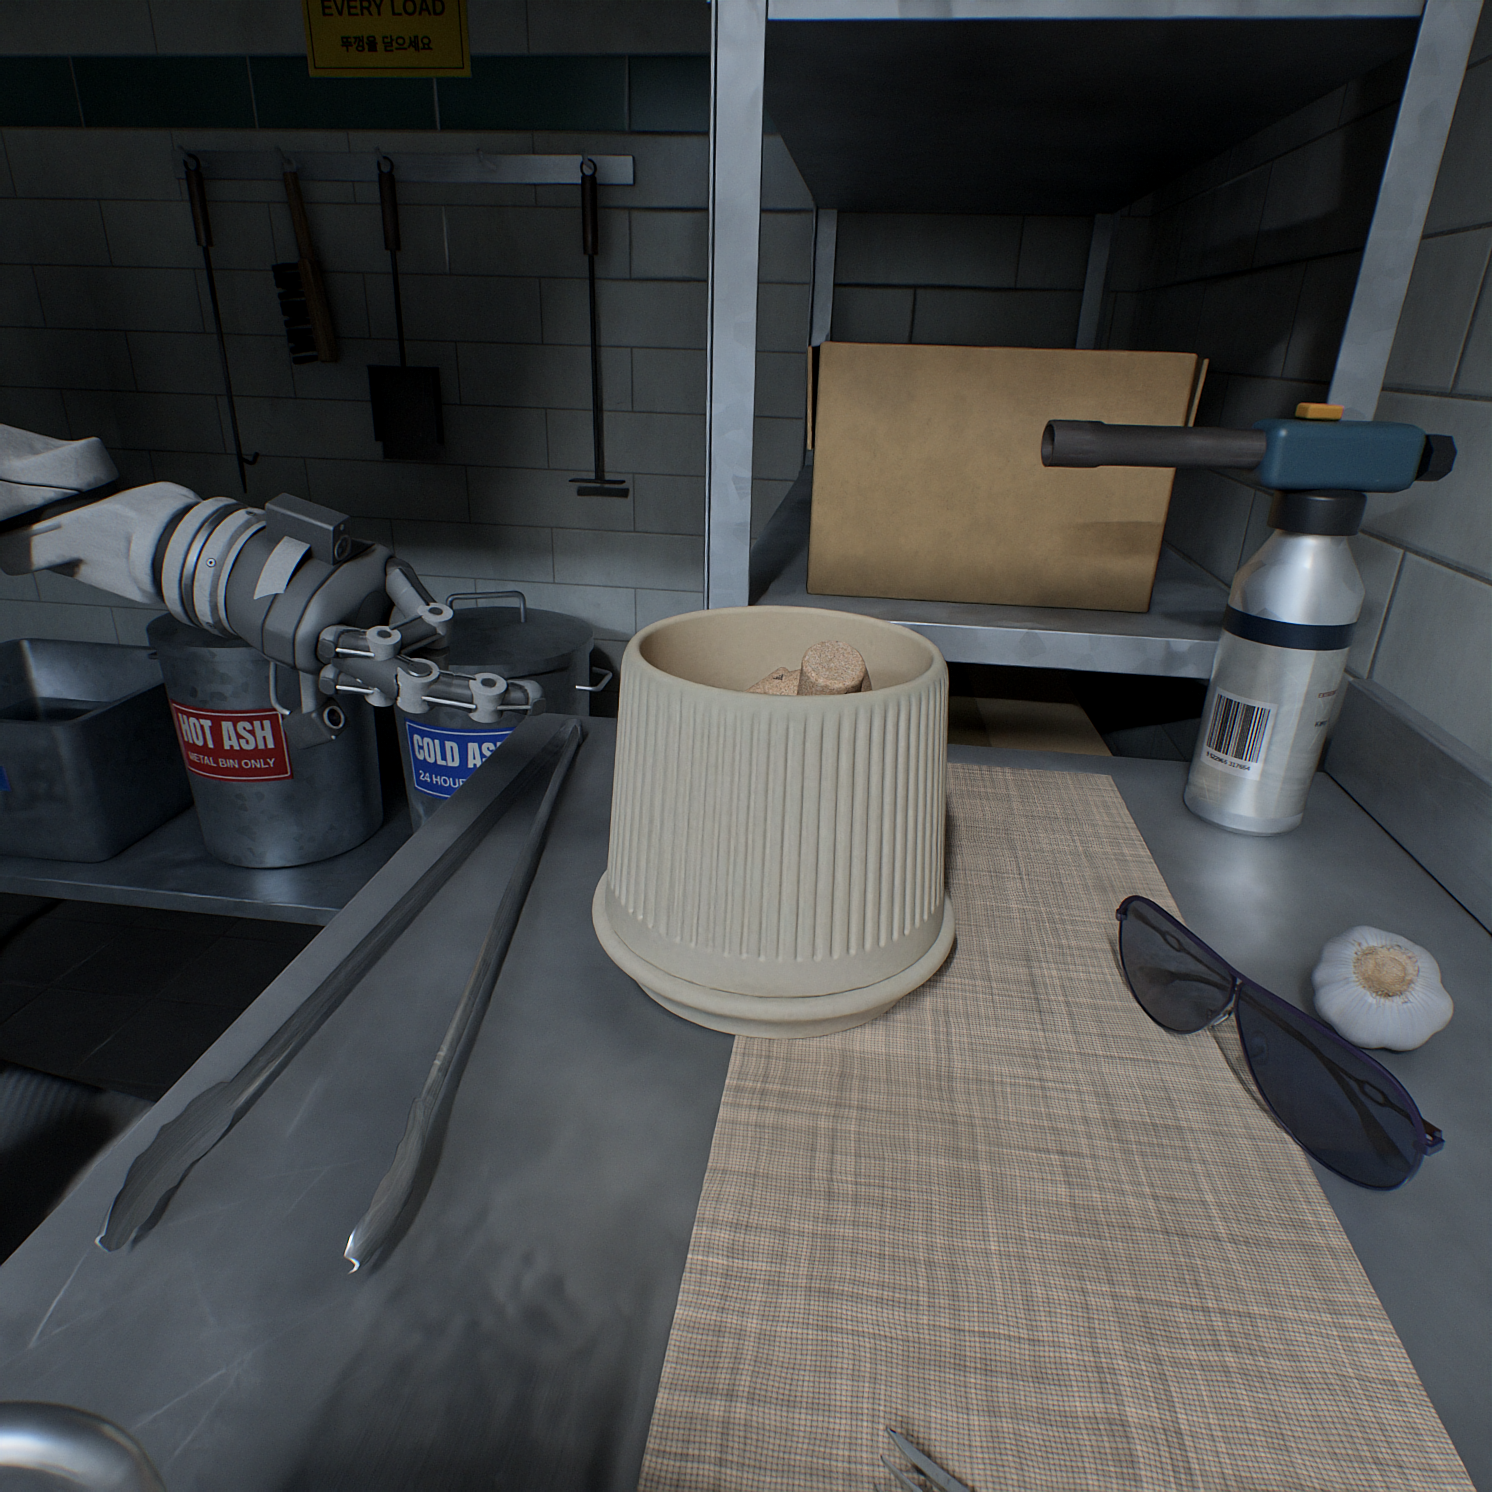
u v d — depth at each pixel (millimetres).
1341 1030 411
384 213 1510
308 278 1555
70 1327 285
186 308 1666
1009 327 1509
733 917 380
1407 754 586
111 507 415
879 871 383
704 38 1418
